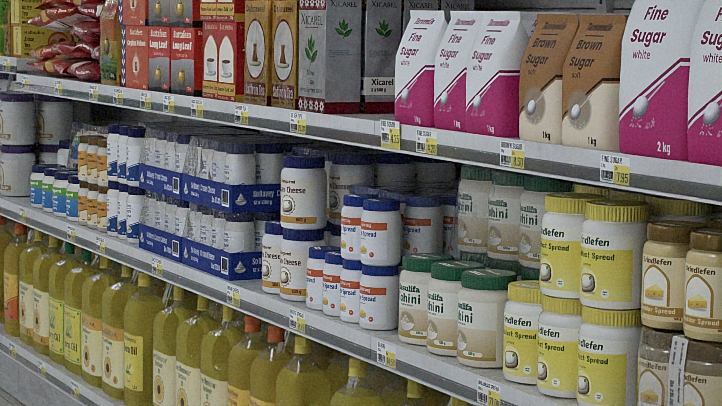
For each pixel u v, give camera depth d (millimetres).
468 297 2536
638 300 2248
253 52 3192
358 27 2942
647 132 2134
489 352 2531
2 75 5168
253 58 3193
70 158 4662
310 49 2969
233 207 3318
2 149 4755
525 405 2369
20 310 4520
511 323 2435
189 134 3570
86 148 4112
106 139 4032
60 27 4424
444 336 2618
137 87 3751
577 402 2300
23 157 4740
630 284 2239
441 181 3123
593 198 2322
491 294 2525
